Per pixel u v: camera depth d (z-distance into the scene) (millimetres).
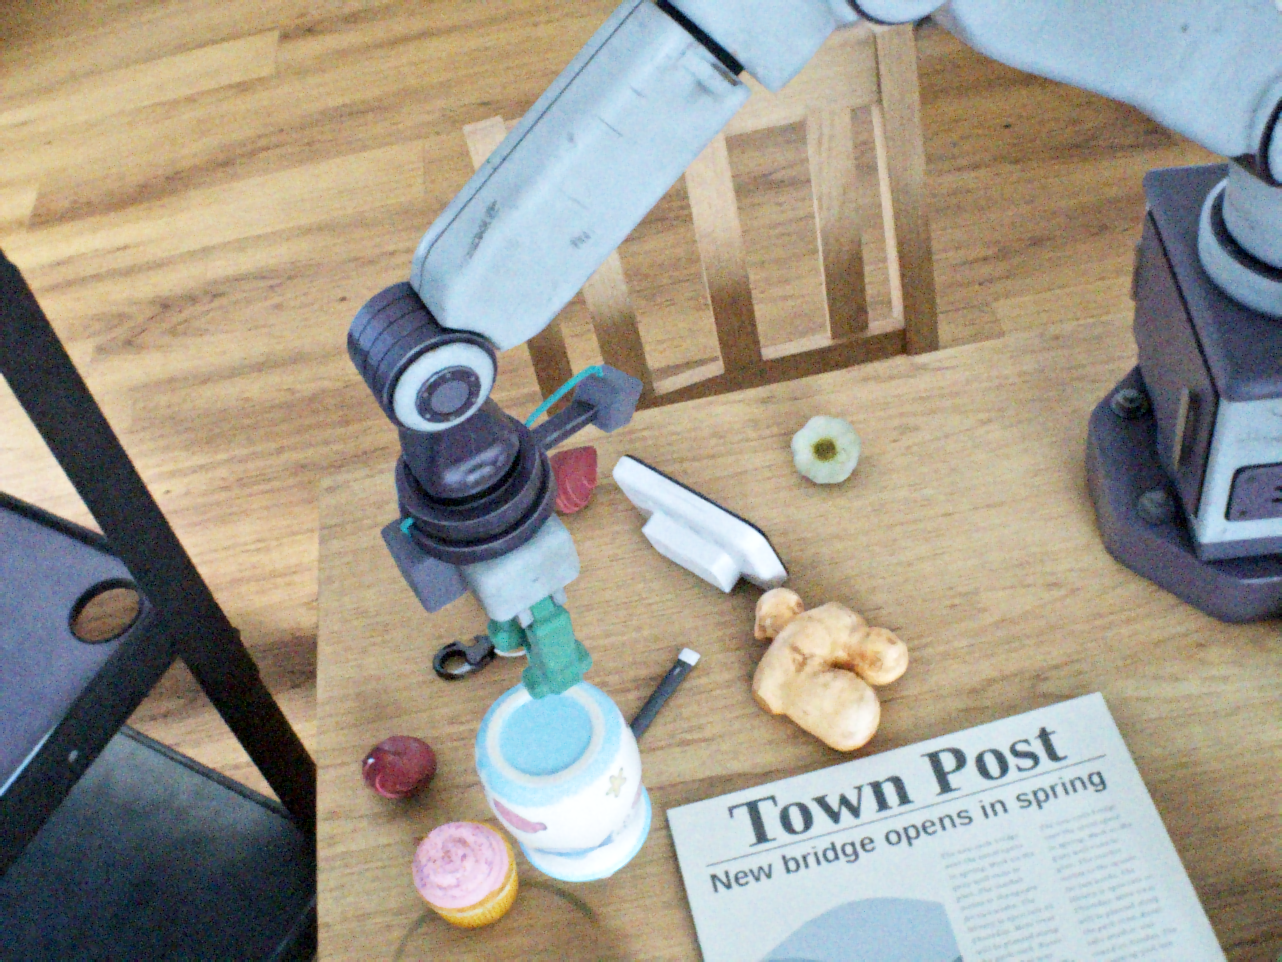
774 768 914
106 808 1635
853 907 835
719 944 833
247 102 2976
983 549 1000
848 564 1010
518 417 2229
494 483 619
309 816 1438
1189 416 862
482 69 2906
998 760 882
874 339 1452
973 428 1074
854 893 840
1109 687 912
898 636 964
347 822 935
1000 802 863
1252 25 641
